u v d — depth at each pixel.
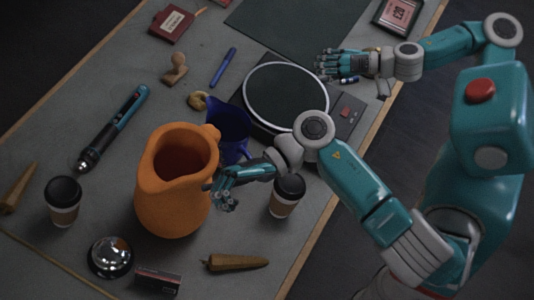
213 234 1.379
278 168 0.942
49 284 1.250
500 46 1.361
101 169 1.408
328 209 1.472
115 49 1.596
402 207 0.908
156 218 1.262
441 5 1.942
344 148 0.940
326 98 1.580
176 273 1.315
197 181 1.179
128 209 1.370
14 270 1.251
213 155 1.211
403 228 0.905
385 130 2.873
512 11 3.512
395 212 0.902
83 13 2.881
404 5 1.896
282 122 1.512
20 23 2.779
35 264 1.265
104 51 1.586
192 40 1.663
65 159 1.403
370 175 0.925
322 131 0.944
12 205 1.291
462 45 1.364
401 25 1.847
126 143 1.457
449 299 1.325
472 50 1.389
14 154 1.385
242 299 1.313
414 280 0.909
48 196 1.230
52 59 2.710
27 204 1.329
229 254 1.333
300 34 1.749
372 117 1.647
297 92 1.571
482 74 1.064
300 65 1.689
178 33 1.645
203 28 1.694
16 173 1.362
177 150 1.301
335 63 1.345
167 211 1.242
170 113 1.526
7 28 2.750
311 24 1.778
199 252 1.350
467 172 1.074
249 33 1.712
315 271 2.430
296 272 1.370
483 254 1.198
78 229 1.323
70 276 1.267
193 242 1.359
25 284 1.240
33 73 2.653
